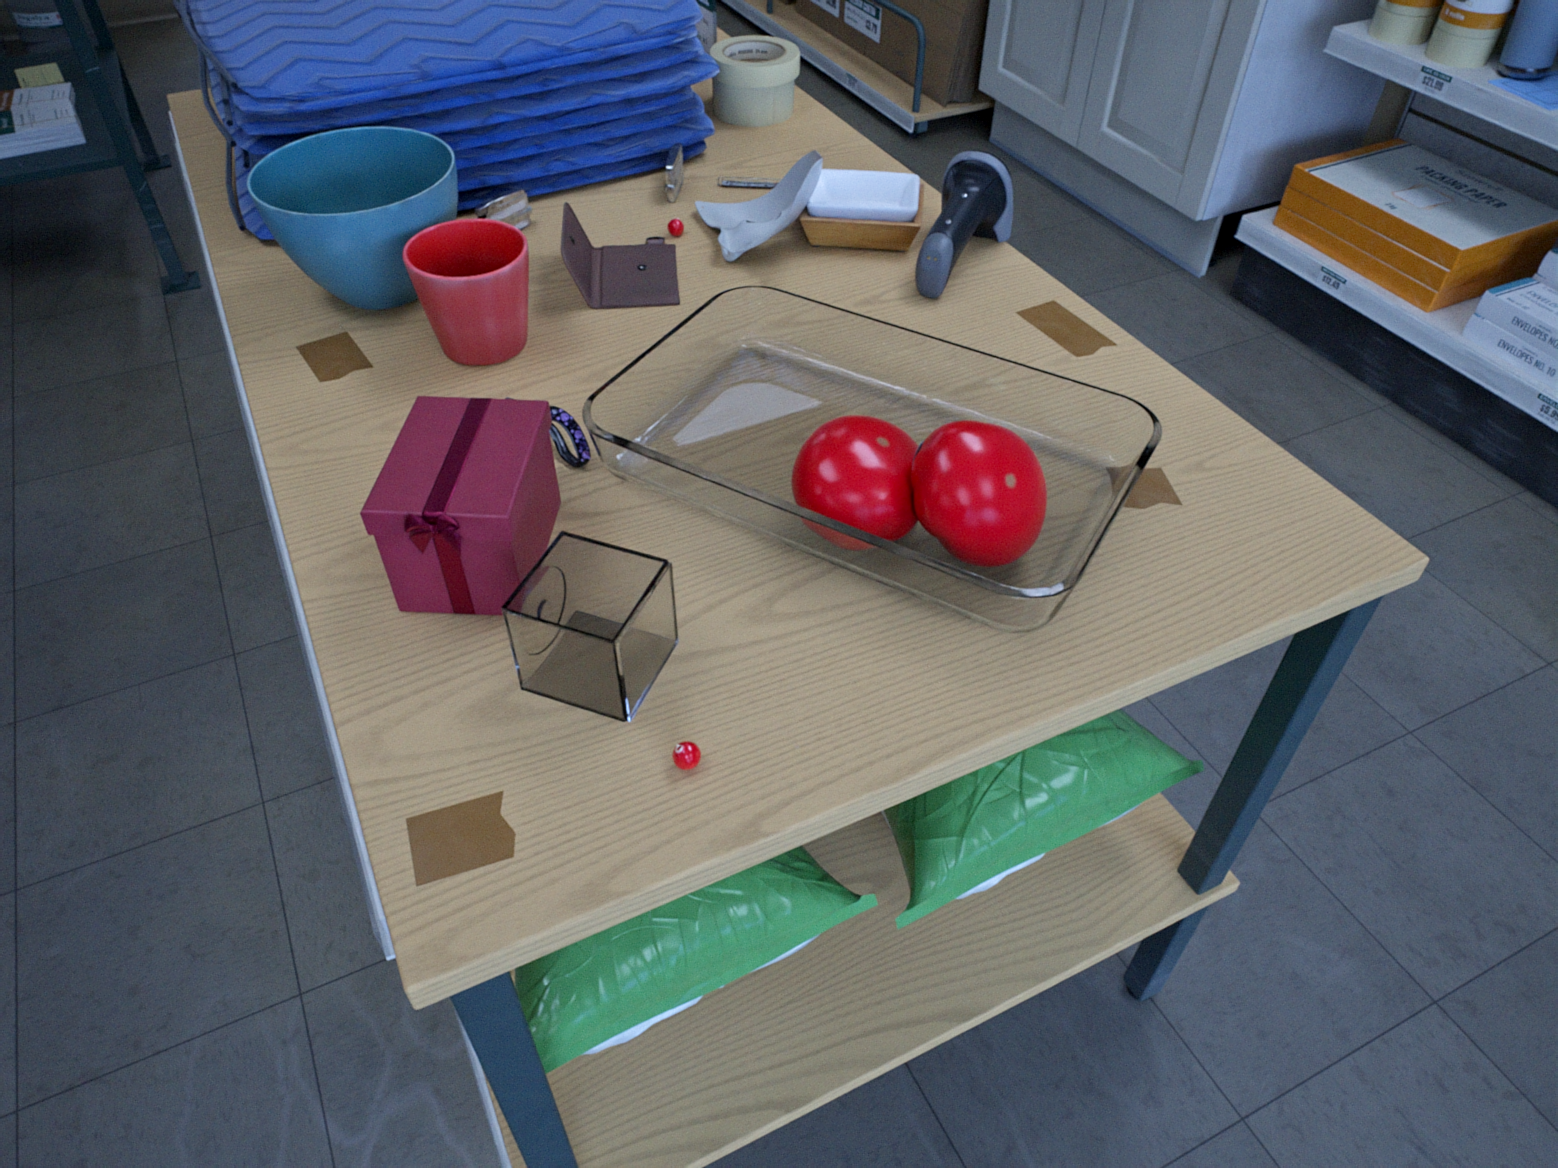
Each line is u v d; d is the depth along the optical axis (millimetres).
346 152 1065
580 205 1211
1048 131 2863
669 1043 1014
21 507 1945
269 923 1380
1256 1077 1252
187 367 2262
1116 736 1037
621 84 1199
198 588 1803
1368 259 2135
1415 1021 1299
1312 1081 1249
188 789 1522
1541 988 1329
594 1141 953
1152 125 2452
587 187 1243
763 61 1328
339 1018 1294
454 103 1115
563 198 1223
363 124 1116
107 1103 1224
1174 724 1614
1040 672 730
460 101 1117
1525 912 1401
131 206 2776
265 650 1707
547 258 1126
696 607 771
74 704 1628
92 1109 1219
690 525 833
